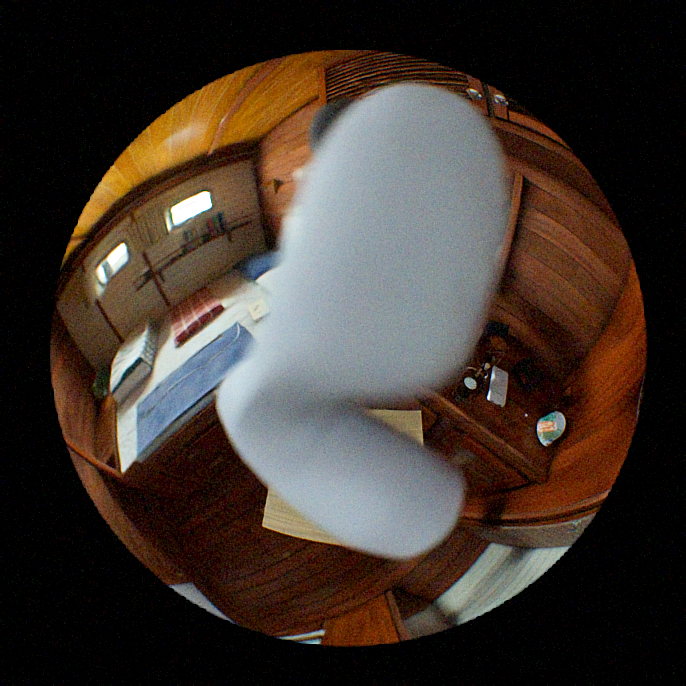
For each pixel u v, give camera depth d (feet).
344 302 0.179
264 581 1.451
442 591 1.041
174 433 1.967
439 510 0.258
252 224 4.990
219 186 3.311
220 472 3.380
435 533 0.228
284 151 2.575
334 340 0.193
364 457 0.344
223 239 4.585
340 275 0.174
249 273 4.318
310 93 0.908
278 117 1.603
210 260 4.635
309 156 2.397
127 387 2.122
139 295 3.098
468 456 1.668
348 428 0.399
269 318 0.261
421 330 0.179
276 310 0.239
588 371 0.881
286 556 2.120
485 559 1.298
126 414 1.881
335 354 0.197
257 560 1.899
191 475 2.403
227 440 2.885
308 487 0.316
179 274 4.009
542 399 1.418
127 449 1.397
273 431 0.347
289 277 0.212
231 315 3.606
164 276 3.604
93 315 1.621
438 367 0.205
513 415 1.398
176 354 2.963
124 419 1.792
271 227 4.915
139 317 3.362
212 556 1.586
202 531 2.071
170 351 3.032
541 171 0.476
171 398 2.247
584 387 0.882
